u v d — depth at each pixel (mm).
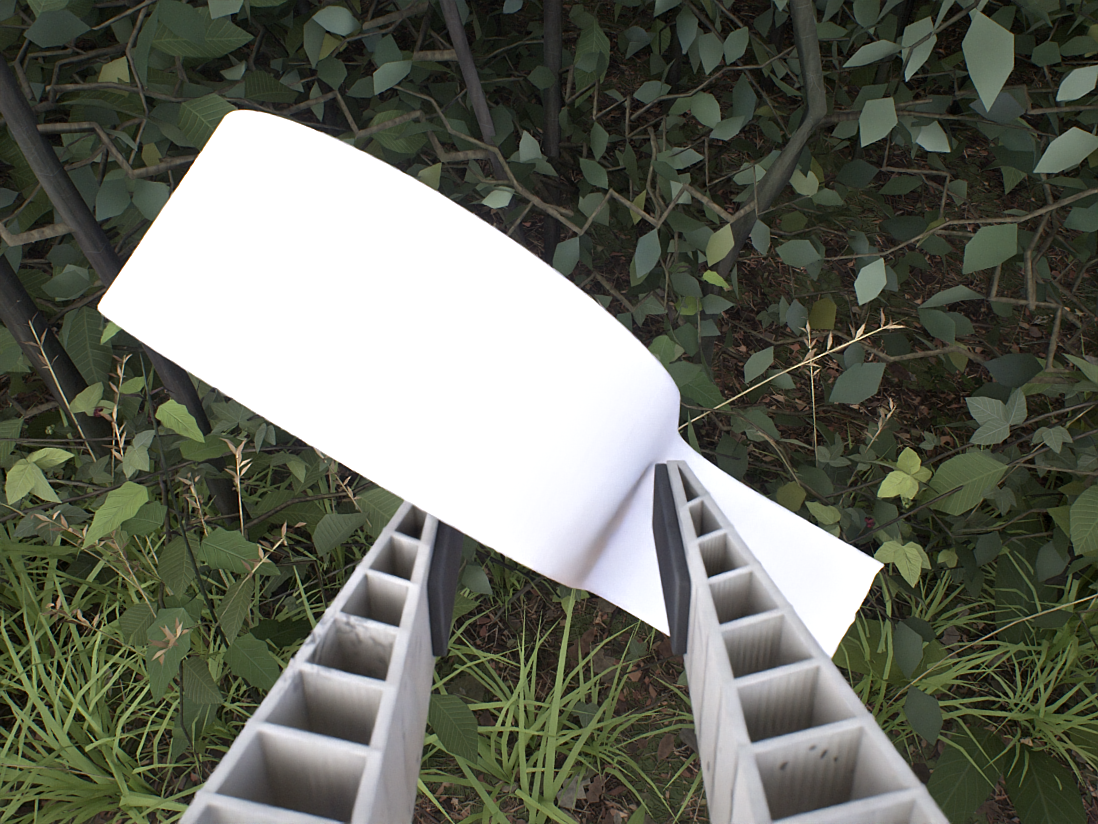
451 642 1025
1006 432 908
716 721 107
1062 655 1115
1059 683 1103
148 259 125
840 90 1312
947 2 651
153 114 926
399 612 125
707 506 141
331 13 879
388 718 100
